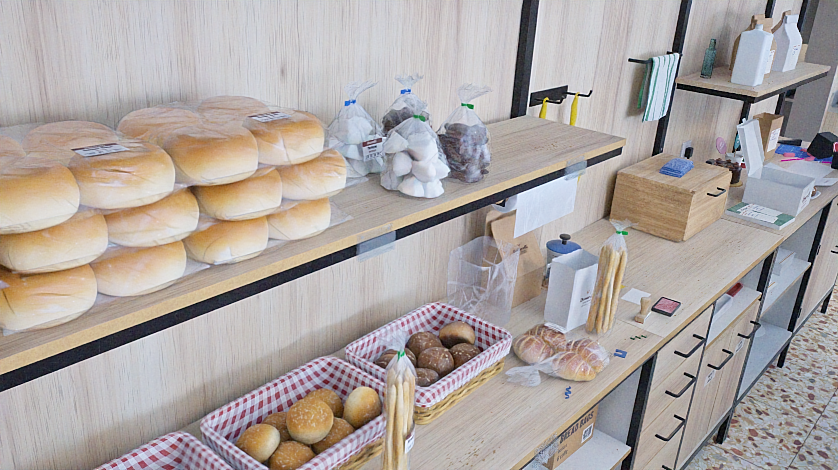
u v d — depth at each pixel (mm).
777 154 3542
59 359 811
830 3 4561
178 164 897
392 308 1789
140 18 1086
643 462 2063
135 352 1258
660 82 2454
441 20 1604
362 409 1350
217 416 1296
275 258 1019
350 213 1196
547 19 1925
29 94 1000
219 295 957
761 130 3386
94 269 879
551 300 1838
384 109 1551
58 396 1172
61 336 801
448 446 1384
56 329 814
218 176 929
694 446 2500
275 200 1004
